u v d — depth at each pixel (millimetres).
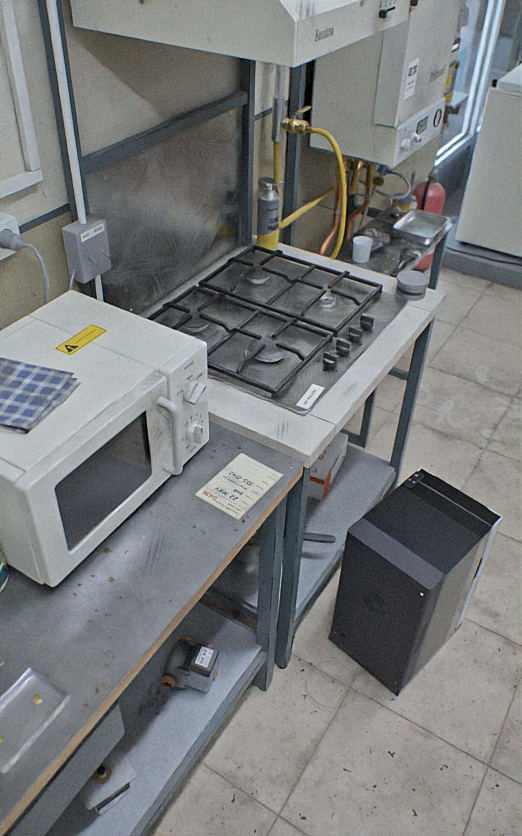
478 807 1754
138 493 1276
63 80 1295
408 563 1702
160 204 1752
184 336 1301
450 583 1756
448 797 1770
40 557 1103
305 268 2043
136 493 1270
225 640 1836
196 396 1286
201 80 1750
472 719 1928
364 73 2037
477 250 3891
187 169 1795
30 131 1339
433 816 1735
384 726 1907
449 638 2102
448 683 2008
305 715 1925
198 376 1308
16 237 1329
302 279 1899
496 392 3065
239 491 1359
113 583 1188
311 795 1766
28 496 1009
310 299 1907
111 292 1714
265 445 1502
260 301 1894
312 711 1934
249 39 1128
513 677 2028
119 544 1253
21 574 1198
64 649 1091
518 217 3669
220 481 1379
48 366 1219
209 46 1173
